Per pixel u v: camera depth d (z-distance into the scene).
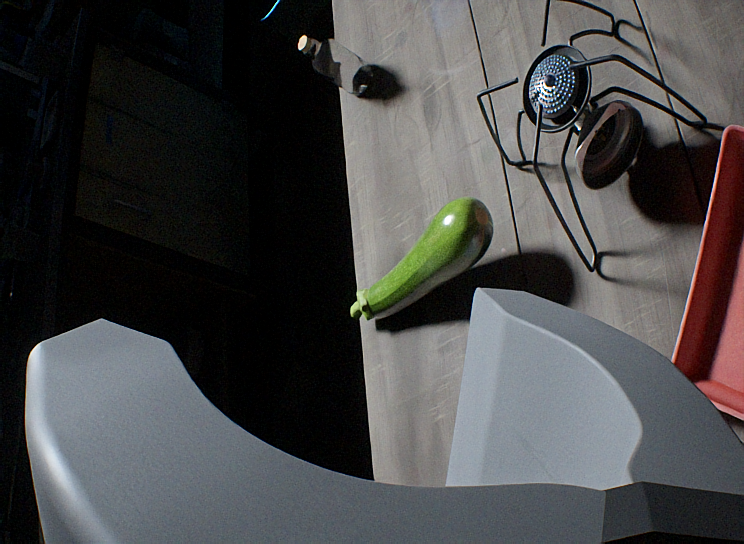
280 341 2.102
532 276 0.617
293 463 0.075
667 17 0.552
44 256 1.548
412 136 0.763
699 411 0.091
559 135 0.622
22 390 1.517
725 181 0.471
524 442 0.124
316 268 2.048
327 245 2.028
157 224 1.847
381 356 0.734
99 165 1.751
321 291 2.008
